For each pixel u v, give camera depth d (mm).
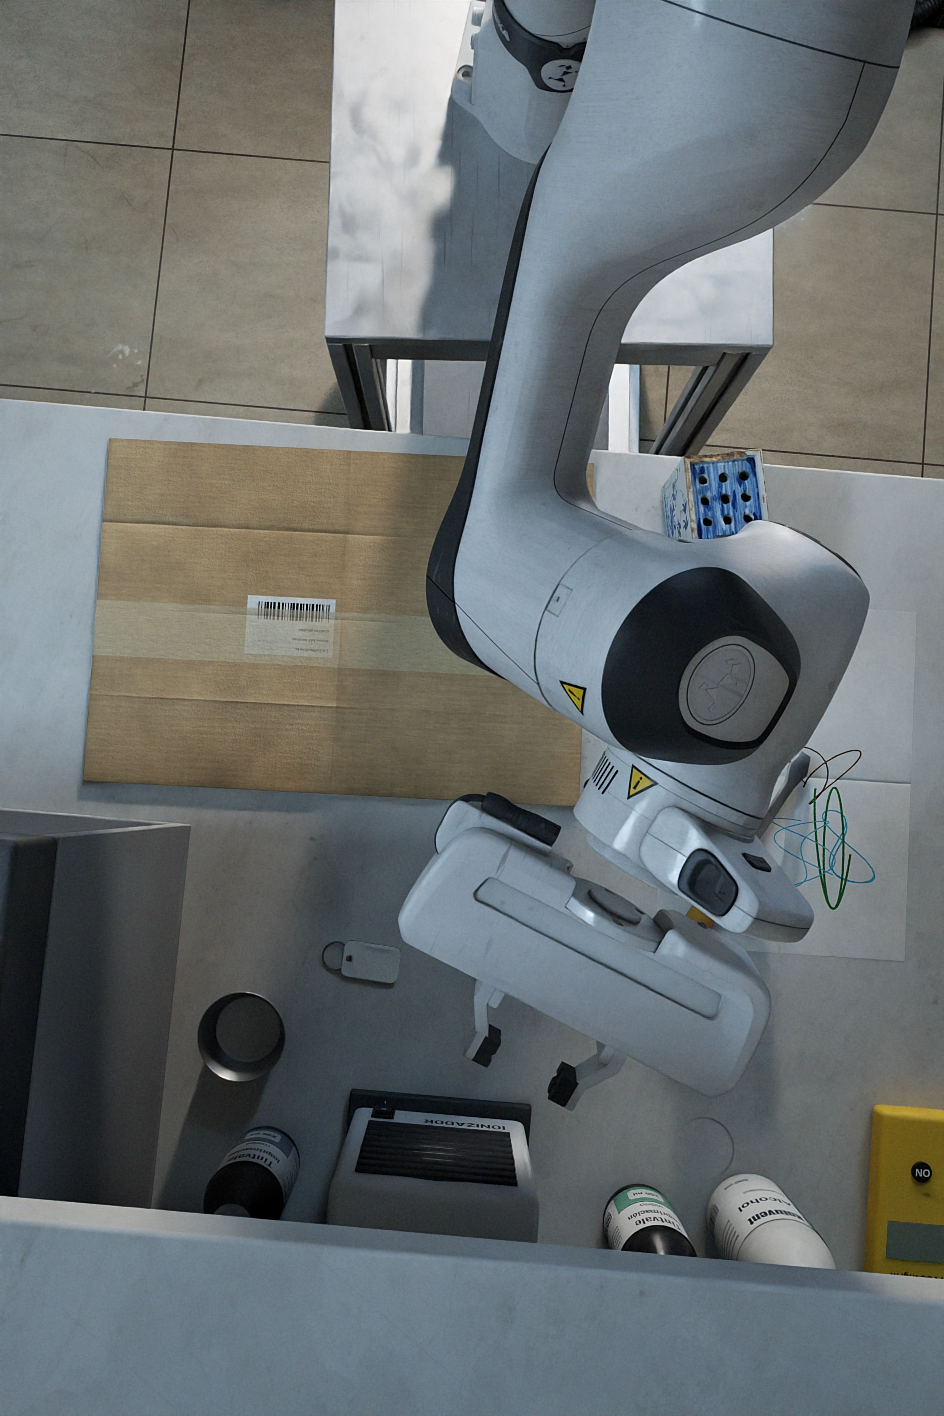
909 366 1863
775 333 1867
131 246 1875
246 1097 891
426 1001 897
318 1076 892
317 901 902
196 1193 885
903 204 1885
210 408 1854
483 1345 319
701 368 1094
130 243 1876
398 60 995
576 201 416
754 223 404
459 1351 319
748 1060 562
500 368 493
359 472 925
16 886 552
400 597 917
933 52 1905
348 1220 699
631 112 374
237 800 908
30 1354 318
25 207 1880
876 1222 862
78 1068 672
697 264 981
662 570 448
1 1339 318
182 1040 894
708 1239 883
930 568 925
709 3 343
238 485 924
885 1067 894
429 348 1001
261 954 899
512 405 494
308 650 914
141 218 1879
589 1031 568
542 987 565
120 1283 320
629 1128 890
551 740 909
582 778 911
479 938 563
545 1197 885
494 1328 319
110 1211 332
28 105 1893
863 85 360
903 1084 893
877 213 1883
